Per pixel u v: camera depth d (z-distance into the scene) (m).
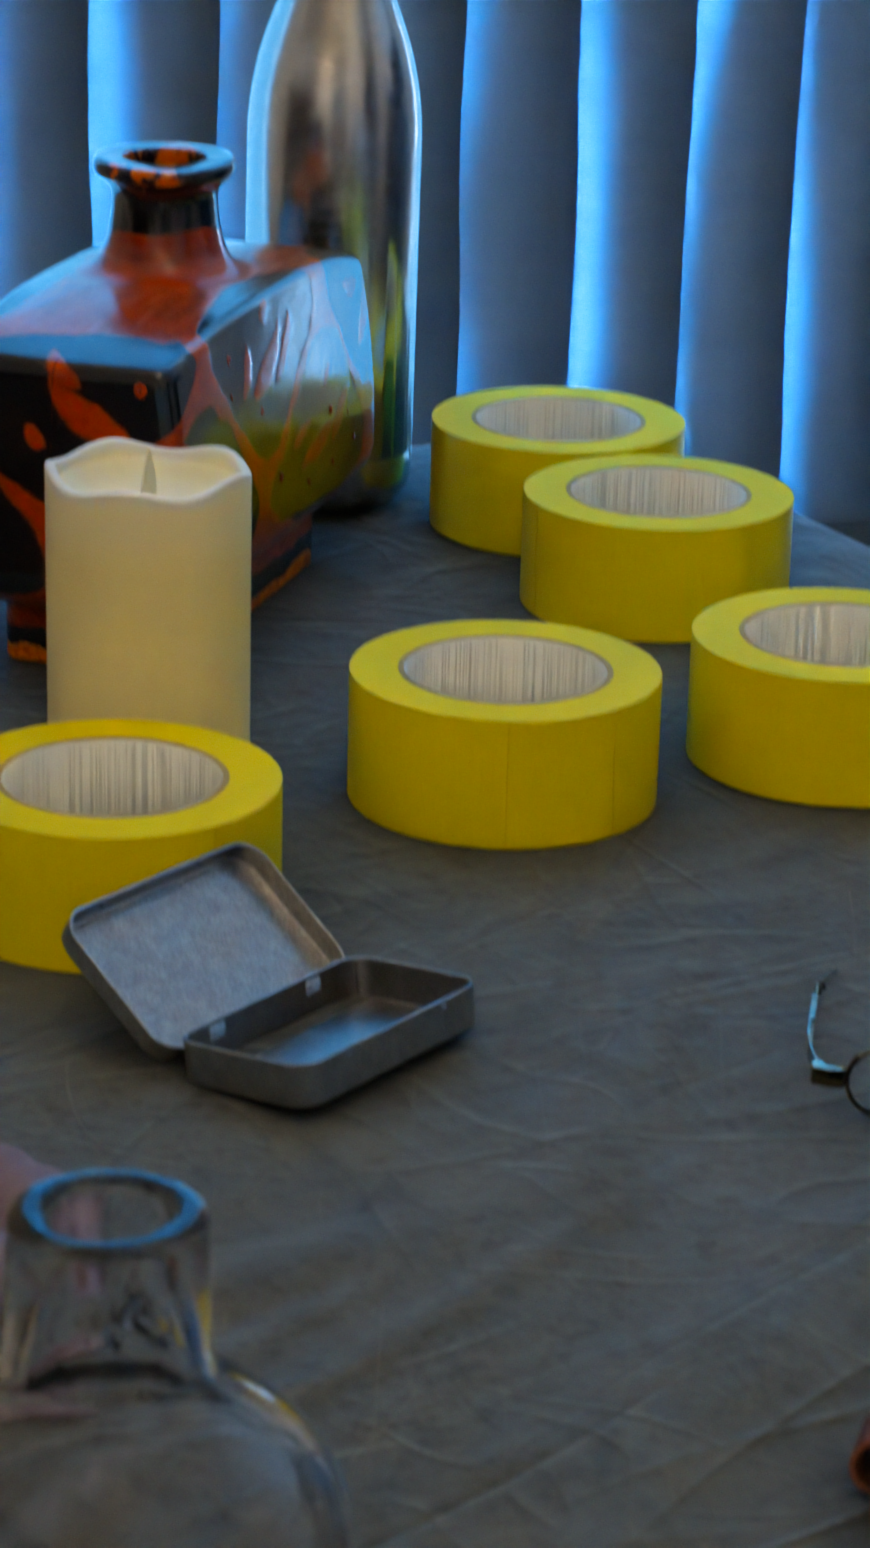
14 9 1.885
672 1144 1.165
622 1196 1.131
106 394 1.490
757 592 1.525
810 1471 0.986
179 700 1.391
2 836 1.270
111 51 1.922
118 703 1.390
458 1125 1.176
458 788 1.387
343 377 1.668
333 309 1.650
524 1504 0.962
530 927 1.324
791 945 1.315
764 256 2.143
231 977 1.246
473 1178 1.141
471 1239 1.103
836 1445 0.999
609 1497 0.964
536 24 2.028
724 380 2.164
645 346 2.125
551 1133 1.166
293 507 1.623
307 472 1.634
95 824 1.272
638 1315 1.062
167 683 1.387
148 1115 1.176
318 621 1.638
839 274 2.178
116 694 1.389
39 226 1.925
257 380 1.561
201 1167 1.143
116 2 1.914
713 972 1.290
